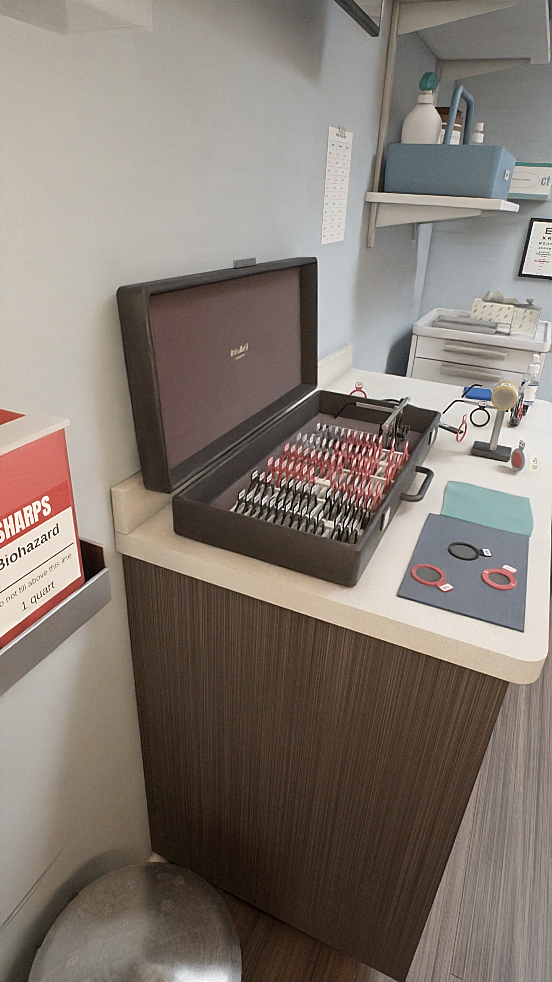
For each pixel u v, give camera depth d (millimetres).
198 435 758
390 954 836
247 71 722
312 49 872
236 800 835
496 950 986
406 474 761
